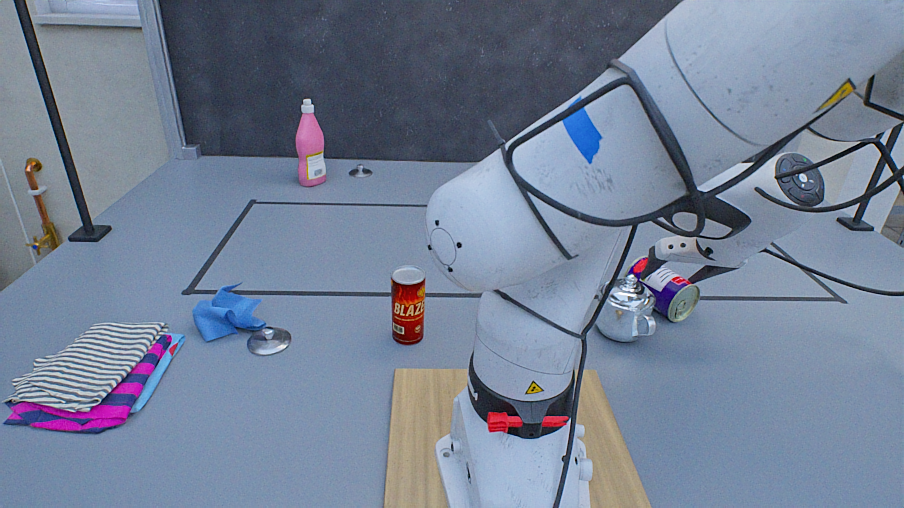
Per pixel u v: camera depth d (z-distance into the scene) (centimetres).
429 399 72.7
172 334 82.3
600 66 151.6
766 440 70.7
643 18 146.3
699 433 71.3
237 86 150.3
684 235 45.4
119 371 71.9
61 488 59.7
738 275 109.5
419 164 160.2
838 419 74.6
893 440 71.5
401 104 154.5
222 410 71.2
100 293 93.7
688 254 80.0
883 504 62.5
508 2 142.6
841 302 101.9
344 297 96.2
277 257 107.7
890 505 62.4
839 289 106.3
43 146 165.4
